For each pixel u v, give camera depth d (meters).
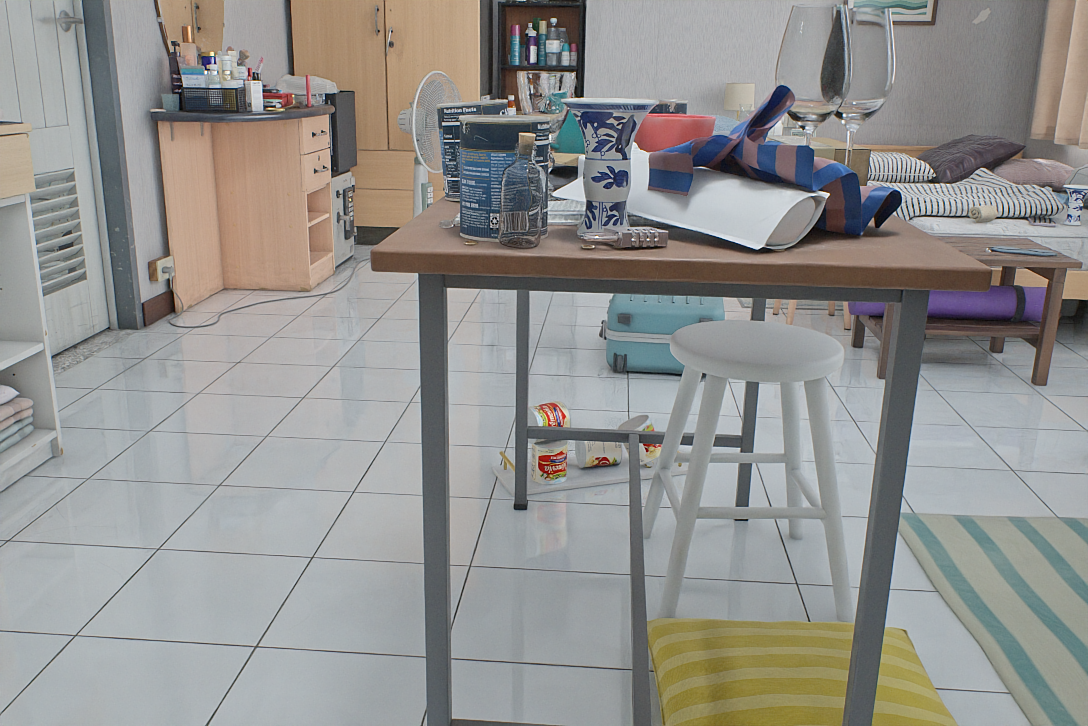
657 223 1.043
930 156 4.708
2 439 2.143
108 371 2.944
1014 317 3.046
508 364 3.078
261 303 3.794
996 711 1.448
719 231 0.927
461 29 4.685
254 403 2.691
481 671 1.523
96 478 2.196
